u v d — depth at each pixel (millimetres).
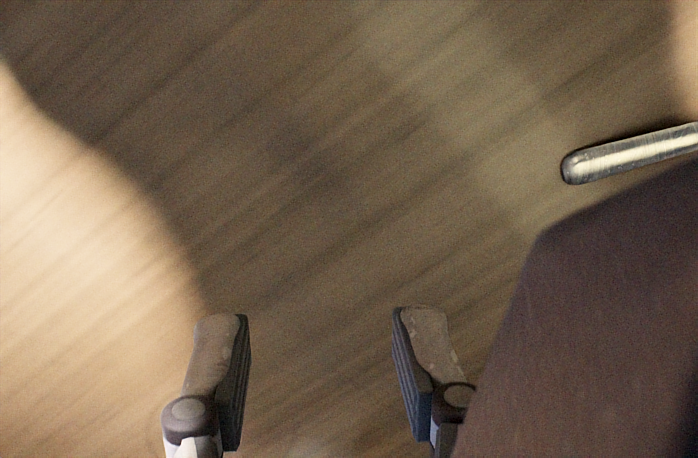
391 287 246
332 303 246
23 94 195
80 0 185
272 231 228
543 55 210
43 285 228
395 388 270
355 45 201
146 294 234
